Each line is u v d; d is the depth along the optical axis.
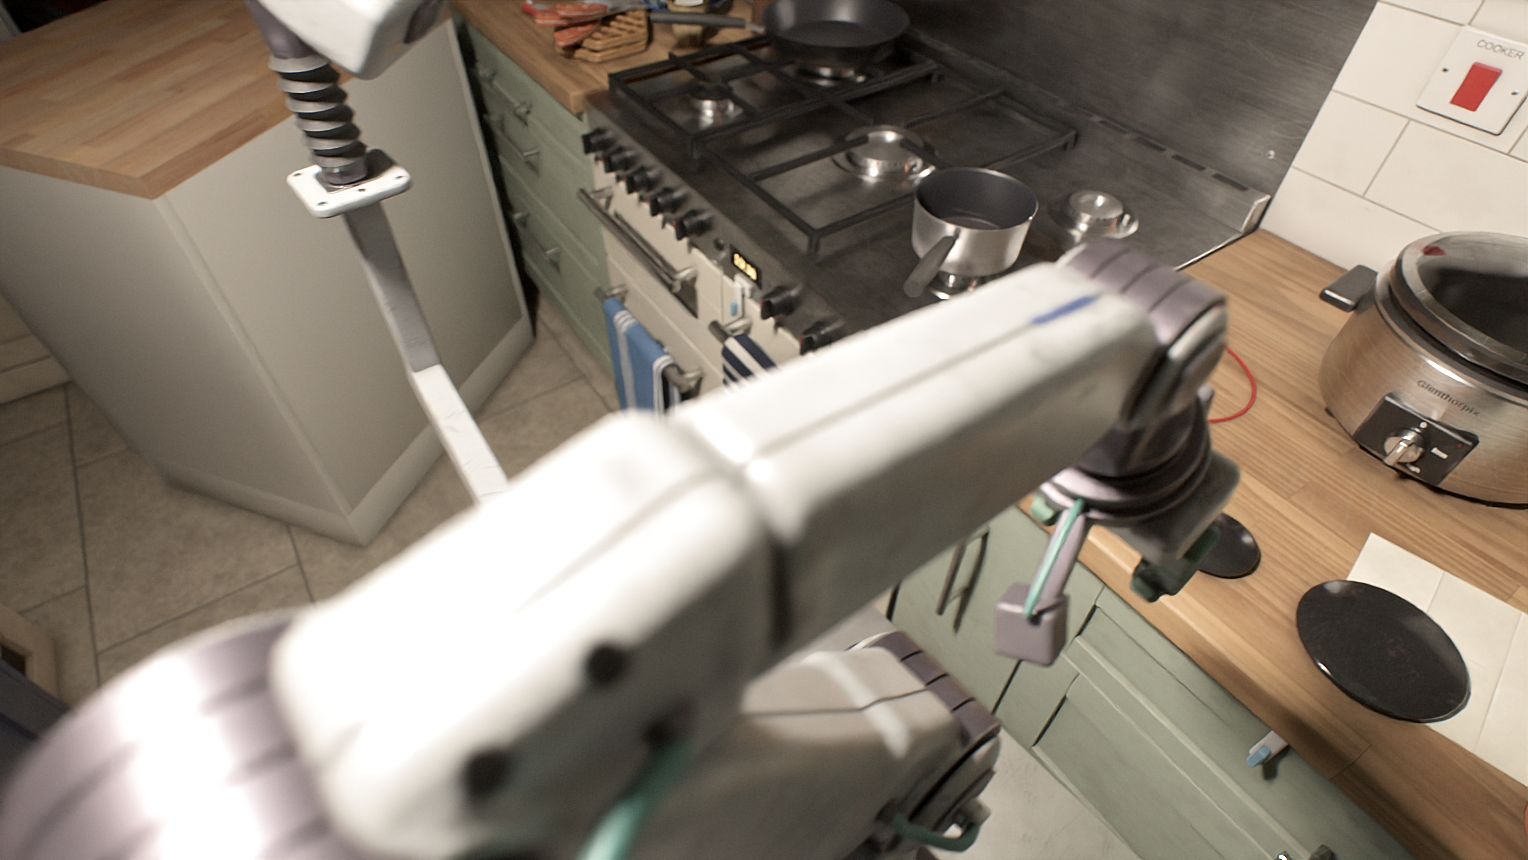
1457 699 0.618
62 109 1.292
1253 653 0.657
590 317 1.958
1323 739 0.611
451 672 0.113
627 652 0.117
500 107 1.843
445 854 0.106
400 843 0.105
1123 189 1.175
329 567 1.783
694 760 0.175
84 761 0.109
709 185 1.180
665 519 0.125
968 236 0.910
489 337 2.086
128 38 1.495
